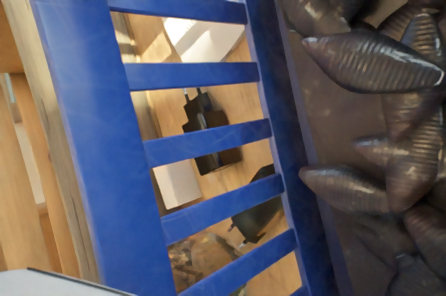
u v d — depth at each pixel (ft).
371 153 0.587
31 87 1.024
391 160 0.570
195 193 1.165
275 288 1.030
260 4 0.799
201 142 0.633
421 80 0.494
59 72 0.478
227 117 1.039
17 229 1.640
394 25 0.589
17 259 1.620
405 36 0.540
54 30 0.482
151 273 0.530
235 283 0.645
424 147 0.544
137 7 0.579
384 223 0.662
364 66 0.506
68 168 1.040
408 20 0.578
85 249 1.028
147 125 1.245
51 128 1.032
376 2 0.619
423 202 0.608
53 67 0.475
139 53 1.294
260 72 0.771
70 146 0.484
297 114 0.846
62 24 0.490
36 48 1.054
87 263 1.024
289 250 0.762
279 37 0.834
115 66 0.534
